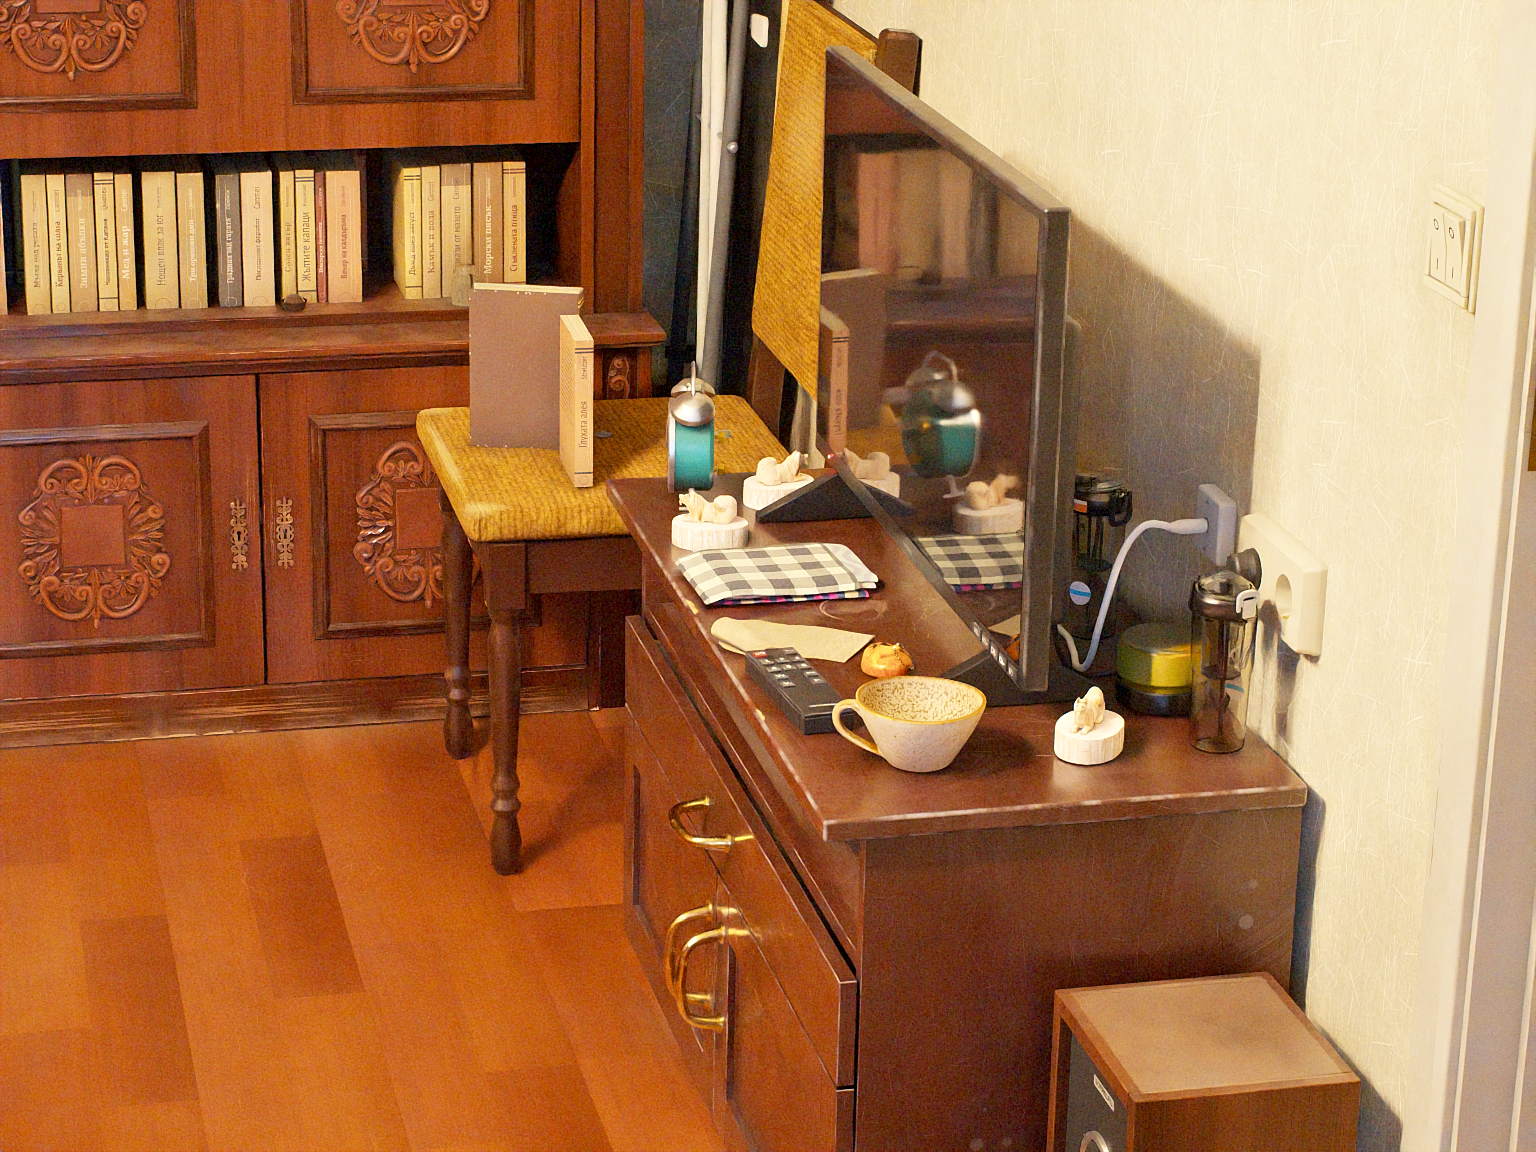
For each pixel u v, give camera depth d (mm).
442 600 4656
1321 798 2953
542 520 4079
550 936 4076
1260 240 3016
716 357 4665
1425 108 2667
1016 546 2979
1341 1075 2777
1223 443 3132
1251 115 3020
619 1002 3915
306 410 4528
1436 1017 2712
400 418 4555
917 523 3282
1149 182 3284
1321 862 2961
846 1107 2940
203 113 4438
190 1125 3623
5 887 4177
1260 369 3033
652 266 5032
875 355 3395
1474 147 2586
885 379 3364
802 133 4252
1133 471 3375
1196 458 3202
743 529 3480
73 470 4478
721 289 4635
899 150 3268
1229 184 3081
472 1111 3664
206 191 4710
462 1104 3678
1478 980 2679
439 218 4616
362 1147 3586
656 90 4949
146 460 4501
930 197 3175
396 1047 3800
